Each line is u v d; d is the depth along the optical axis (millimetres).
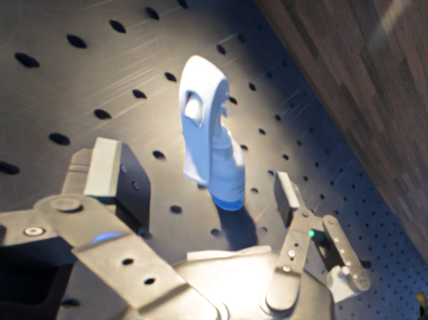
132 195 63
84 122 160
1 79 135
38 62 144
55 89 150
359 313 419
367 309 439
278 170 278
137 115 180
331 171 347
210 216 223
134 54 177
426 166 330
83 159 57
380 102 277
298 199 103
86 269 164
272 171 273
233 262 60
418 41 204
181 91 76
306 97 305
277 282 56
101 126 166
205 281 53
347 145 373
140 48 180
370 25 212
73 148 157
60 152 153
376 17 204
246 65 243
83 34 158
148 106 185
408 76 234
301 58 278
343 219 374
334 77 278
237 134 239
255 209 258
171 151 198
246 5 240
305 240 76
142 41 181
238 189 174
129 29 175
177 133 200
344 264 88
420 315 326
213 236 226
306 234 79
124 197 58
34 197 146
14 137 139
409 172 359
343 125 341
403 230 538
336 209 360
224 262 59
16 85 139
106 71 167
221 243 232
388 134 313
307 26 241
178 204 203
